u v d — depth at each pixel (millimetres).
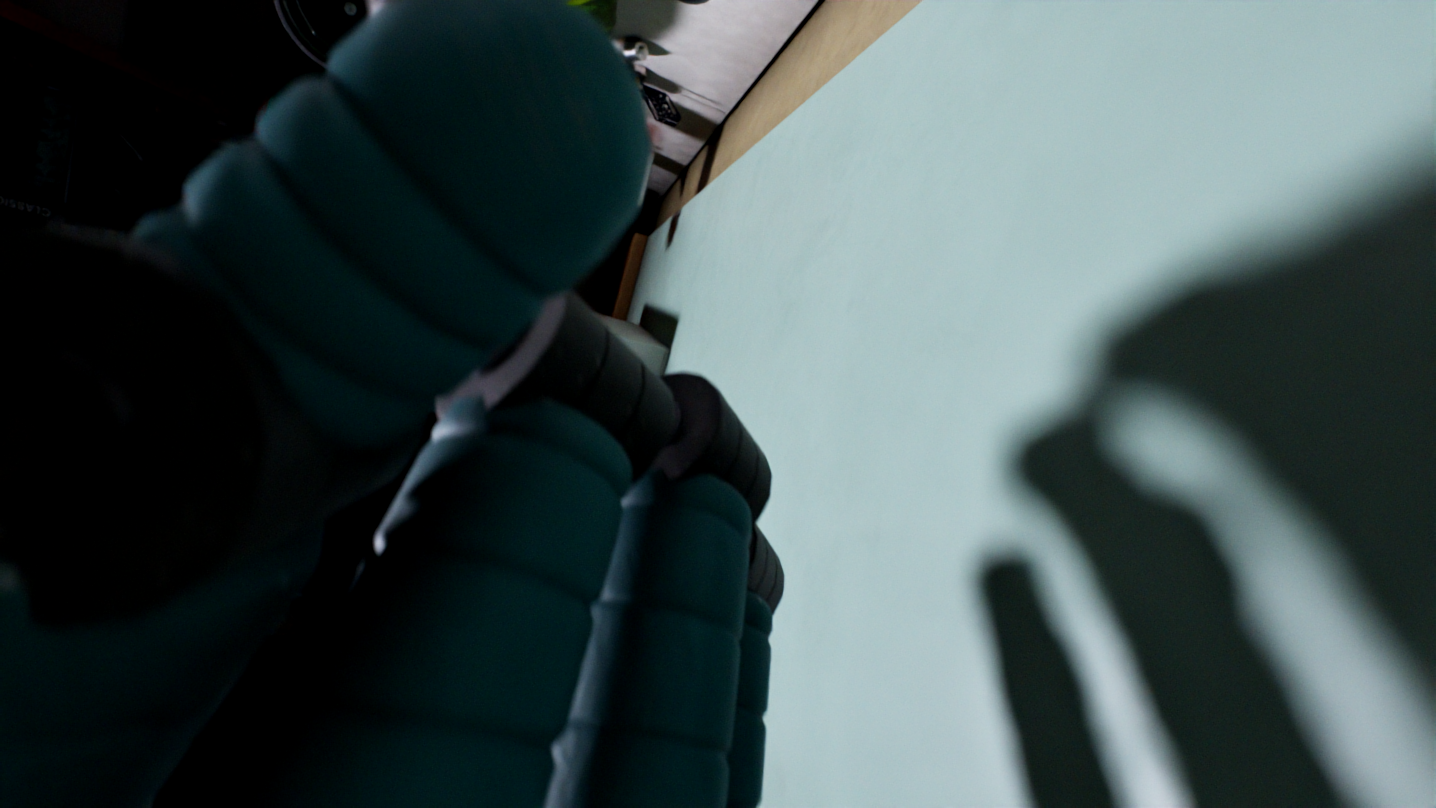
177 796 1242
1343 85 63
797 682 144
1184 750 62
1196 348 71
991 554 95
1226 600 62
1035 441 92
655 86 561
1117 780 68
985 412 104
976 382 108
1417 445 51
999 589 91
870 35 264
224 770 1325
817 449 166
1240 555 62
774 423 203
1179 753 63
